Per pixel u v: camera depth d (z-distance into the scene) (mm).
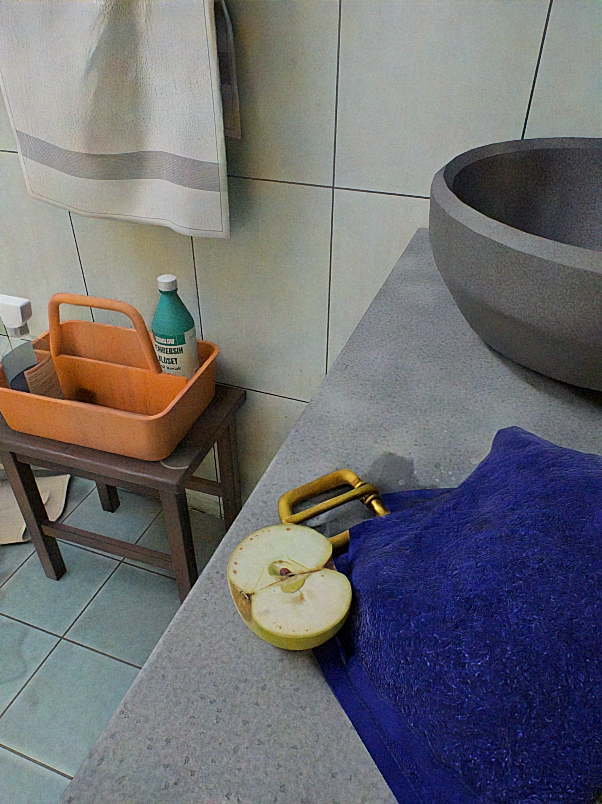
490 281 424
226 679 293
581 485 281
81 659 1109
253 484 1292
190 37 734
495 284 420
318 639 277
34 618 1180
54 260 1135
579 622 239
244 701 284
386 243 883
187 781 255
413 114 774
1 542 1314
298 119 829
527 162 641
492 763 231
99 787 253
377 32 737
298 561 308
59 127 852
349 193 861
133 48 773
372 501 378
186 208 856
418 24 717
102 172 883
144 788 253
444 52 723
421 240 801
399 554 304
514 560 267
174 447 968
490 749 233
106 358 1157
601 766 219
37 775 946
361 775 258
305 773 258
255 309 1033
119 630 1159
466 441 448
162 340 977
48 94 827
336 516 383
